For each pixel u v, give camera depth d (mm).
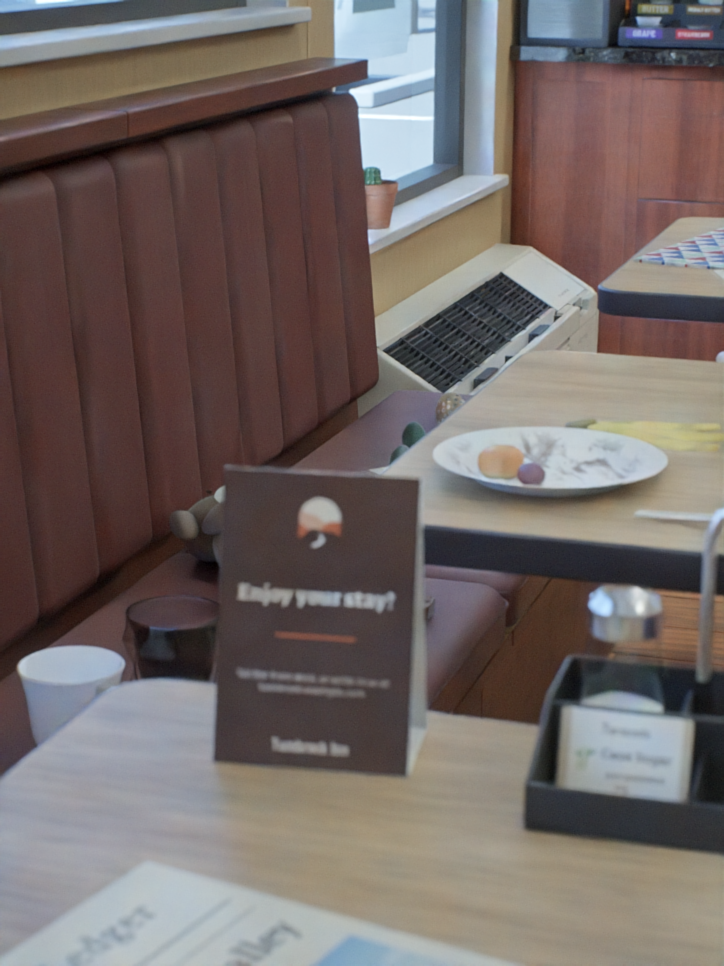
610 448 1594
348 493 1009
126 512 2214
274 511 1016
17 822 962
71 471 2088
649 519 1446
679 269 2449
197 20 2524
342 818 968
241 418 2554
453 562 1428
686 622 3426
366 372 2998
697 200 4094
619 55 4039
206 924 850
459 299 3754
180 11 2663
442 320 3469
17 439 1984
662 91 4060
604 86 4113
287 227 2683
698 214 4101
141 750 1044
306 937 840
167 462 2318
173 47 2502
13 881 904
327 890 897
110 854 930
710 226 2782
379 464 2639
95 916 856
